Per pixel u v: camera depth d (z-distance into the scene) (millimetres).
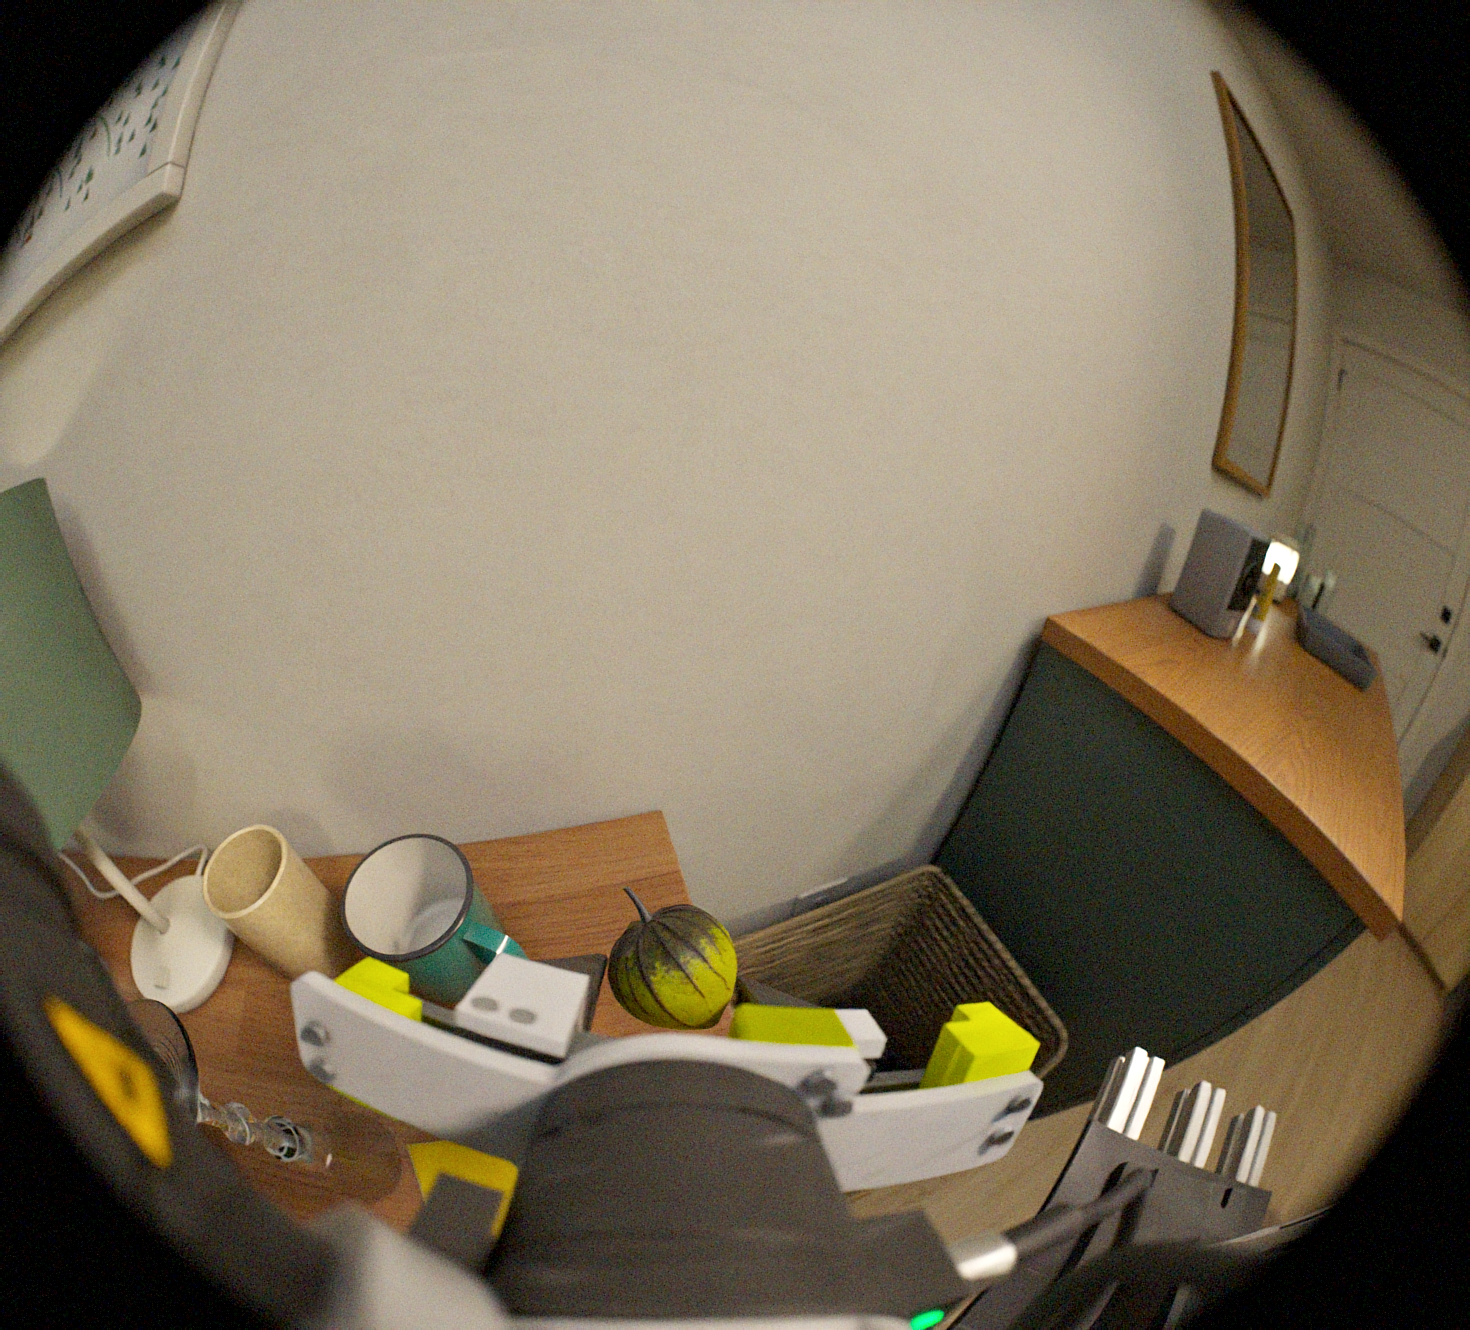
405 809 322
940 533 363
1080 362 320
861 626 384
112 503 125
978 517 369
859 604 371
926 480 332
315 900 209
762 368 254
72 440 85
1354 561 830
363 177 119
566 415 233
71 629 92
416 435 208
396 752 295
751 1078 58
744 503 296
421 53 83
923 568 376
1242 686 336
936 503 346
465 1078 55
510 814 360
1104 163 207
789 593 343
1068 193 225
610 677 327
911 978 631
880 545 349
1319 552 1009
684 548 298
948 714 500
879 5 114
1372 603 757
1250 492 629
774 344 248
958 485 345
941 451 323
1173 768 321
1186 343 351
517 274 184
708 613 328
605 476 258
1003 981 461
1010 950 527
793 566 332
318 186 110
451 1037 60
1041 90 161
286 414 169
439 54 88
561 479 250
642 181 175
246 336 136
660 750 378
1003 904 547
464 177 143
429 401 202
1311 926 149
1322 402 749
